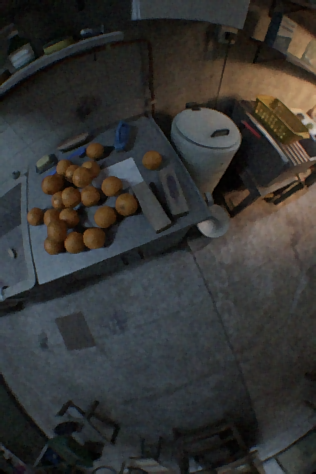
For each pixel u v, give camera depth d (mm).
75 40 202
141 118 638
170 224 473
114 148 590
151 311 1218
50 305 1214
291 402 756
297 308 1156
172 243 1076
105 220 448
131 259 1016
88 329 1168
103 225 457
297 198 1468
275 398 841
